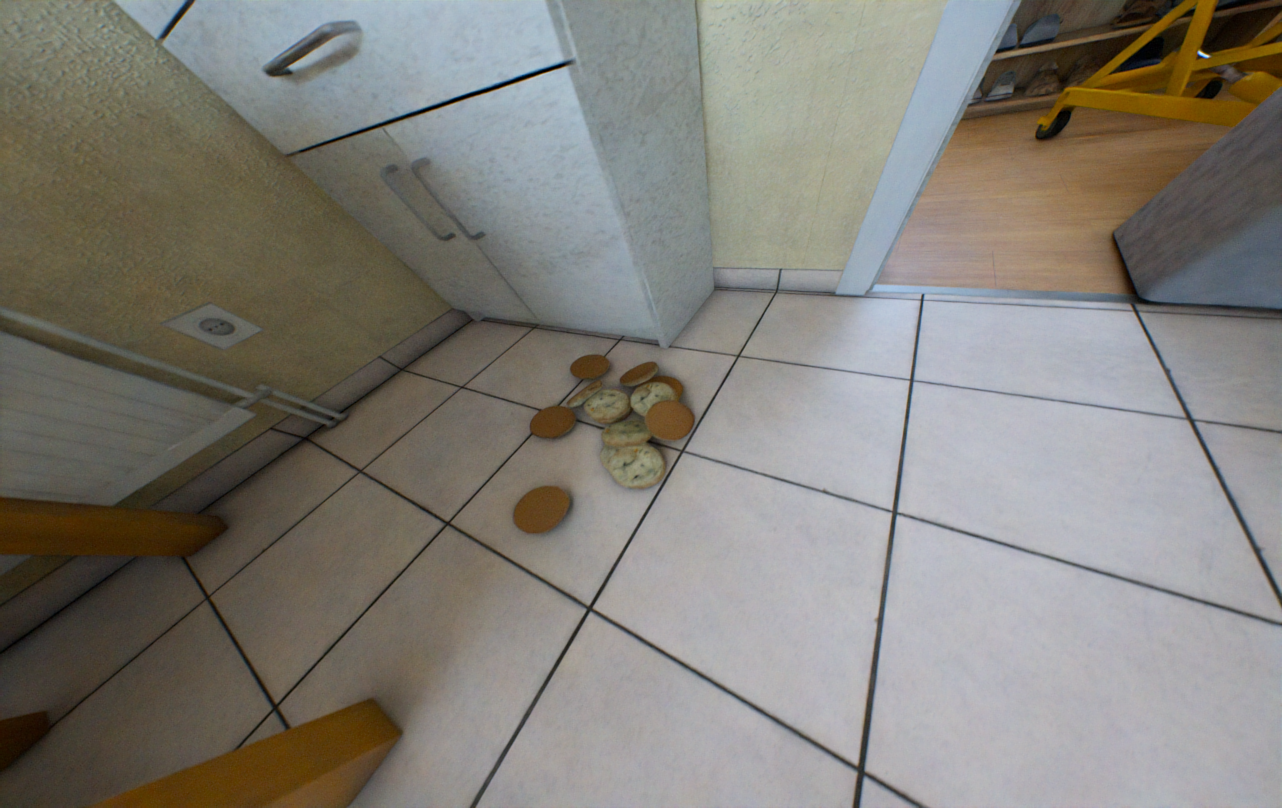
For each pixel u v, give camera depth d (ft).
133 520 1.669
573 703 1.102
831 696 0.994
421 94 1.229
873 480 1.414
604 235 1.520
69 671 1.546
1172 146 2.909
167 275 1.743
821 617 1.128
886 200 1.749
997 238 2.471
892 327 2.038
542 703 1.118
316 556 1.716
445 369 2.755
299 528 1.871
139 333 1.730
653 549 1.398
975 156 3.637
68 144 1.426
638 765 0.975
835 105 1.507
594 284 1.890
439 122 1.308
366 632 1.398
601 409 1.856
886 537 1.256
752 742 0.961
